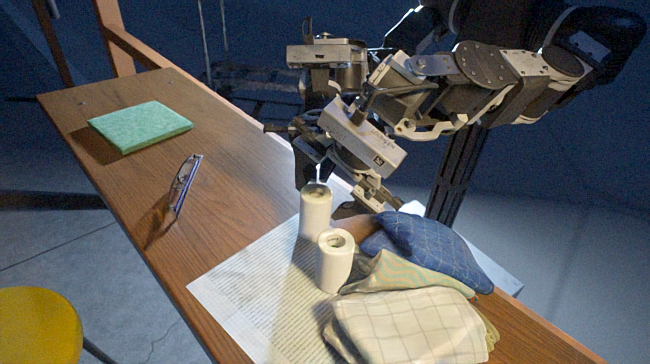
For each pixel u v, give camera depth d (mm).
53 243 1693
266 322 423
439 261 448
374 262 434
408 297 407
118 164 638
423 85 332
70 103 796
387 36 749
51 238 1715
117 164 638
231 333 410
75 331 662
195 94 867
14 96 2758
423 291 414
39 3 2318
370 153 351
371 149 347
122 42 1249
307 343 406
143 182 604
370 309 393
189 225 535
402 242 469
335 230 441
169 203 526
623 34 527
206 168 645
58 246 1681
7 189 1957
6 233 1721
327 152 446
